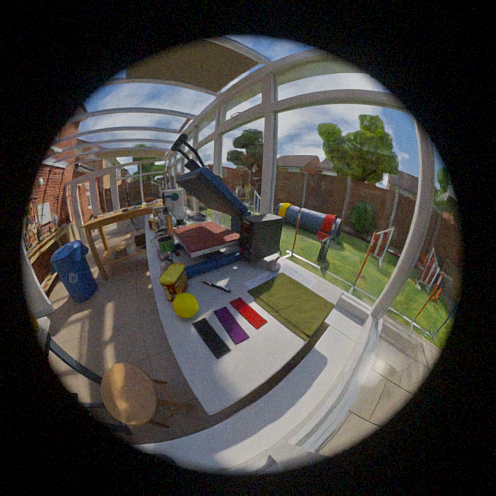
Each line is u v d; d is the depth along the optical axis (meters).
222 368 0.229
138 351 0.782
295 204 5.754
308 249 2.647
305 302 0.398
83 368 0.250
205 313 0.361
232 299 0.415
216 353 0.258
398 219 2.508
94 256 1.256
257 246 0.505
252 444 0.130
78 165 1.904
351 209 3.864
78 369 0.203
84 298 1.003
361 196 3.402
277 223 0.522
